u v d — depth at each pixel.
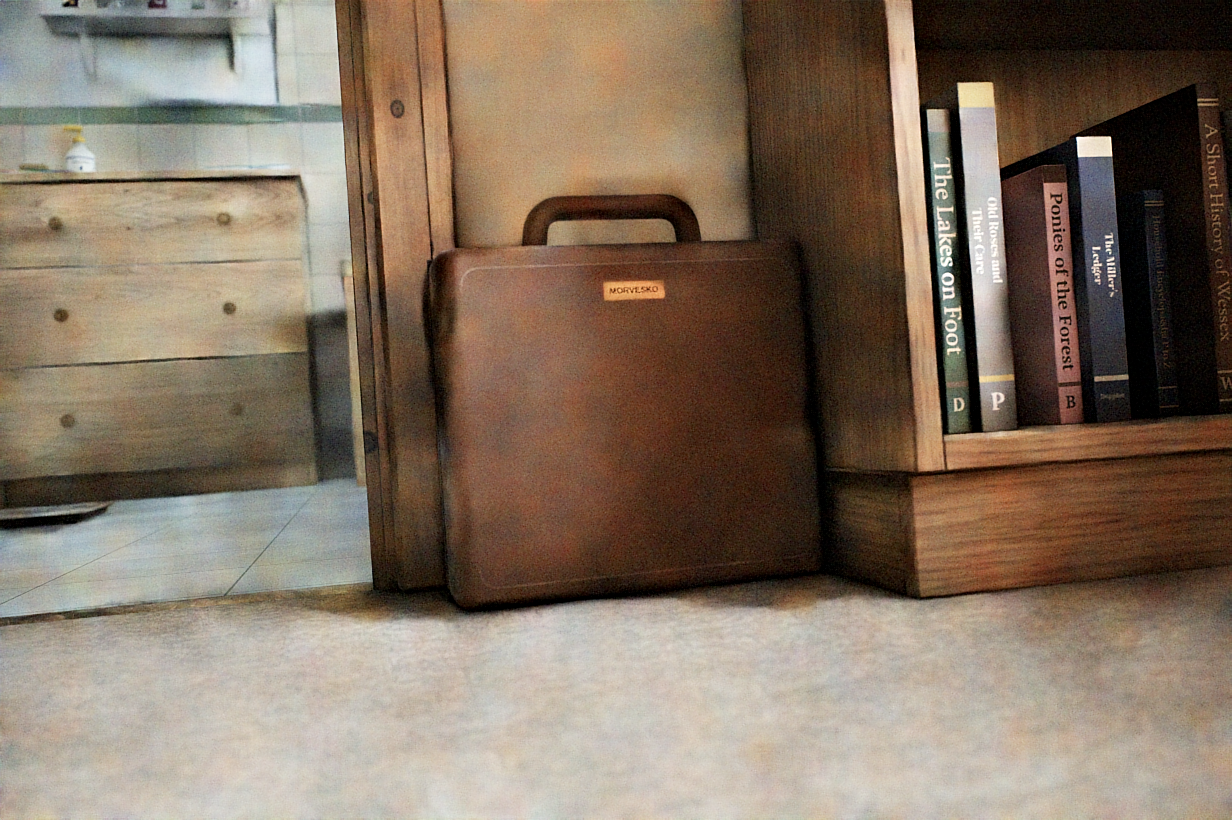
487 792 0.403
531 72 0.952
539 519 0.801
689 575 0.827
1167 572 0.765
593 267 0.816
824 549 0.870
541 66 0.954
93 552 1.471
